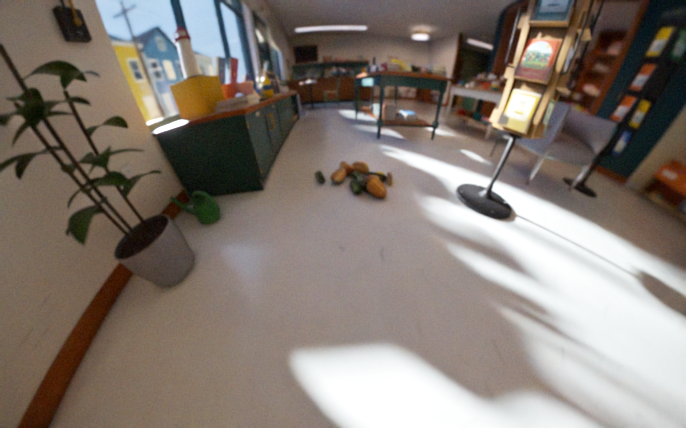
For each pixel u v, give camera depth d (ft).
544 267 1.903
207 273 2.249
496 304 1.668
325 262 2.359
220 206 3.522
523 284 1.782
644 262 1.425
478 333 1.474
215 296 1.984
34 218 0.888
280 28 13.728
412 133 7.288
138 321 1.623
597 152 2.566
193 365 1.355
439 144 6.133
